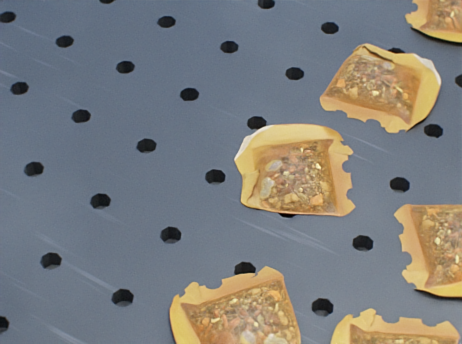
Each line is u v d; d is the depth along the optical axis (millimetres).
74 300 651
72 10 806
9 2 812
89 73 766
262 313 638
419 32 791
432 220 677
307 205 691
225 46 789
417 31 791
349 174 709
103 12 804
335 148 722
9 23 798
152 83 760
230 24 796
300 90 755
